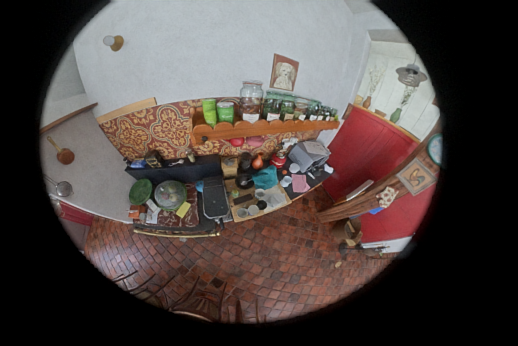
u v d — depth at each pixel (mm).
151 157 506
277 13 164
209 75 396
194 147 680
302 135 970
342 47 285
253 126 462
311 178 837
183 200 564
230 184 782
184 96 431
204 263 447
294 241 717
